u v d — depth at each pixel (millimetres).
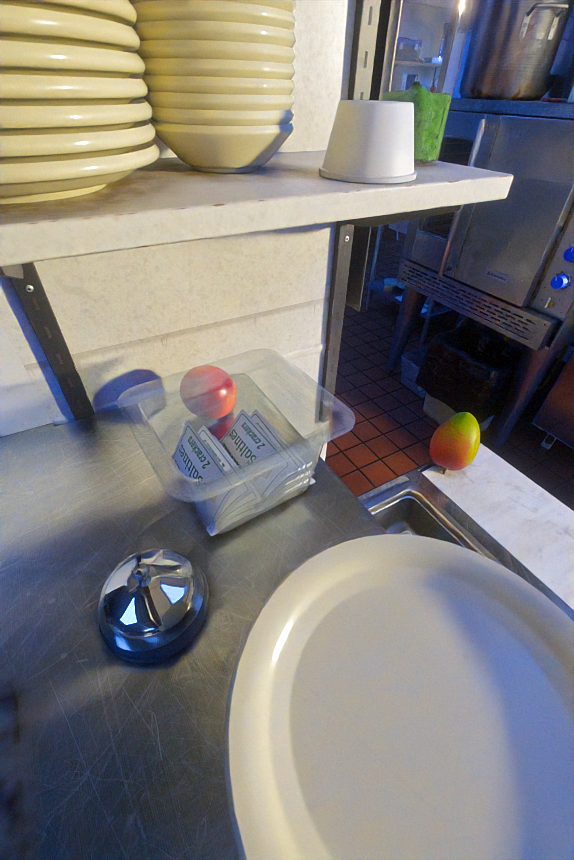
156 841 219
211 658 289
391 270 4374
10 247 197
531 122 1481
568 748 150
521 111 1498
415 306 2393
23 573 335
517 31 1445
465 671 169
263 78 268
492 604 189
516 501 836
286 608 179
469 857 128
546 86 1756
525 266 1670
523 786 141
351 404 2508
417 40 4352
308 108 423
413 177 306
